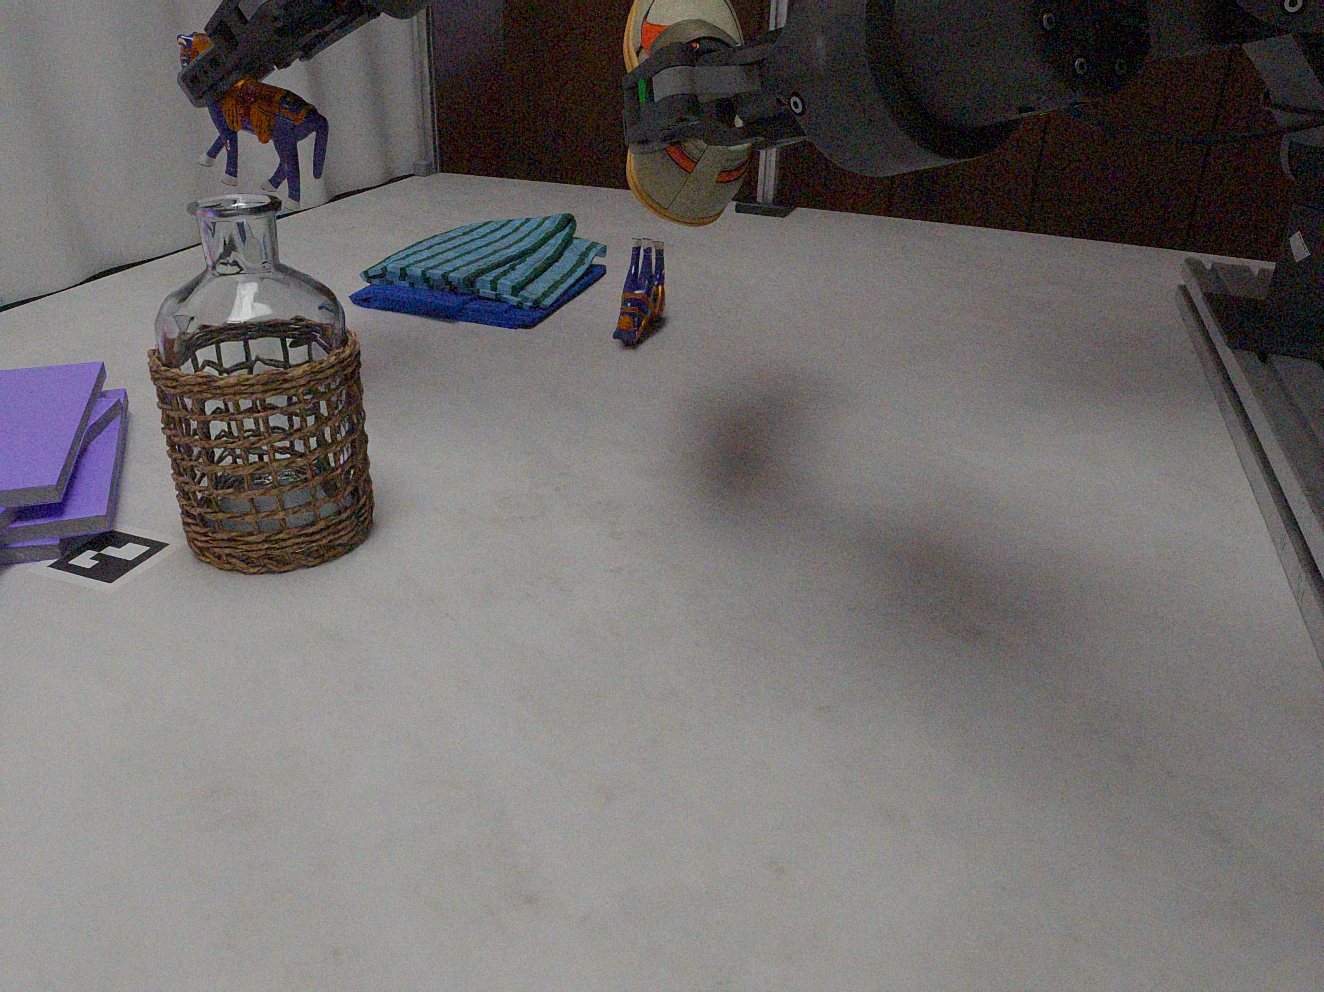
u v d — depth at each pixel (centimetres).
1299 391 61.8
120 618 43.5
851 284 93.9
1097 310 89.7
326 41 57.7
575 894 31.5
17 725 37.2
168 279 89.0
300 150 112.1
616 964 29.3
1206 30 25.0
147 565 47.3
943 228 116.5
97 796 34.2
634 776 36.2
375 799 34.7
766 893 31.7
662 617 45.1
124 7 86.1
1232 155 121.2
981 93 29.3
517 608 45.3
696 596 46.7
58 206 84.0
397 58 127.6
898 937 30.4
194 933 29.5
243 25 51.0
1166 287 97.7
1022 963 29.6
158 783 34.9
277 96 57.2
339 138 120.5
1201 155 122.2
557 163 148.6
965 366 75.3
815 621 45.2
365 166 125.4
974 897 31.8
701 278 93.9
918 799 35.6
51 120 82.2
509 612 45.0
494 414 64.4
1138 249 111.5
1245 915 31.3
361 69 120.6
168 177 94.9
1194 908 31.5
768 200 119.7
